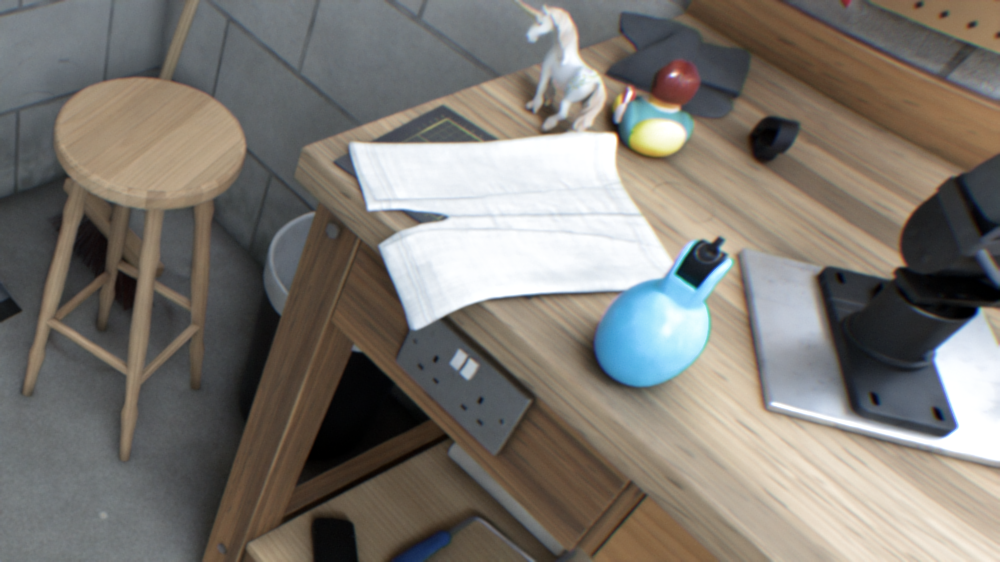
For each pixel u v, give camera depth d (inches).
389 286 41.41
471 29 62.00
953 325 32.58
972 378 34.62
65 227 65.11
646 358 31.83
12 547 69.29
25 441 75.17
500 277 36.14
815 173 42.28
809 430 33.05
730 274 37.71
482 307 35.76
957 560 30.19
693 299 30.70
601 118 43.59
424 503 63.15
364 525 61.75
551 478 37.87
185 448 75.91
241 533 60.08
